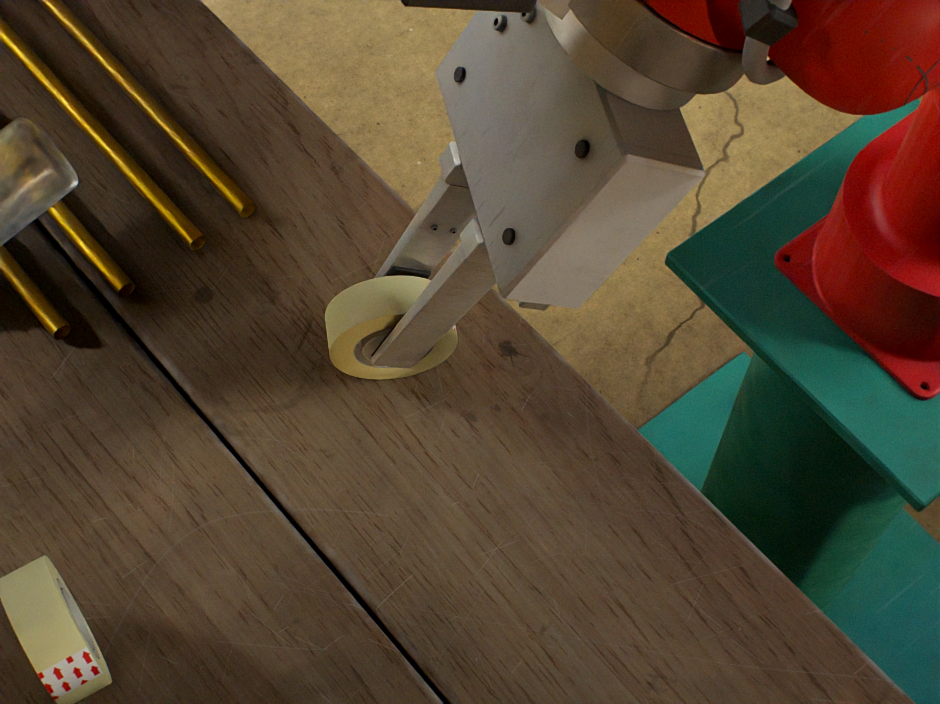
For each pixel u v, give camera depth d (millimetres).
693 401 1506
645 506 575
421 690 536
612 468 583
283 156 663
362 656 543
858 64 380
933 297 756
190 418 594
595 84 443
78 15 707
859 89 387
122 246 637
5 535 567
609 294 1587
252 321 618
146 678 538
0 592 502
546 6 424
